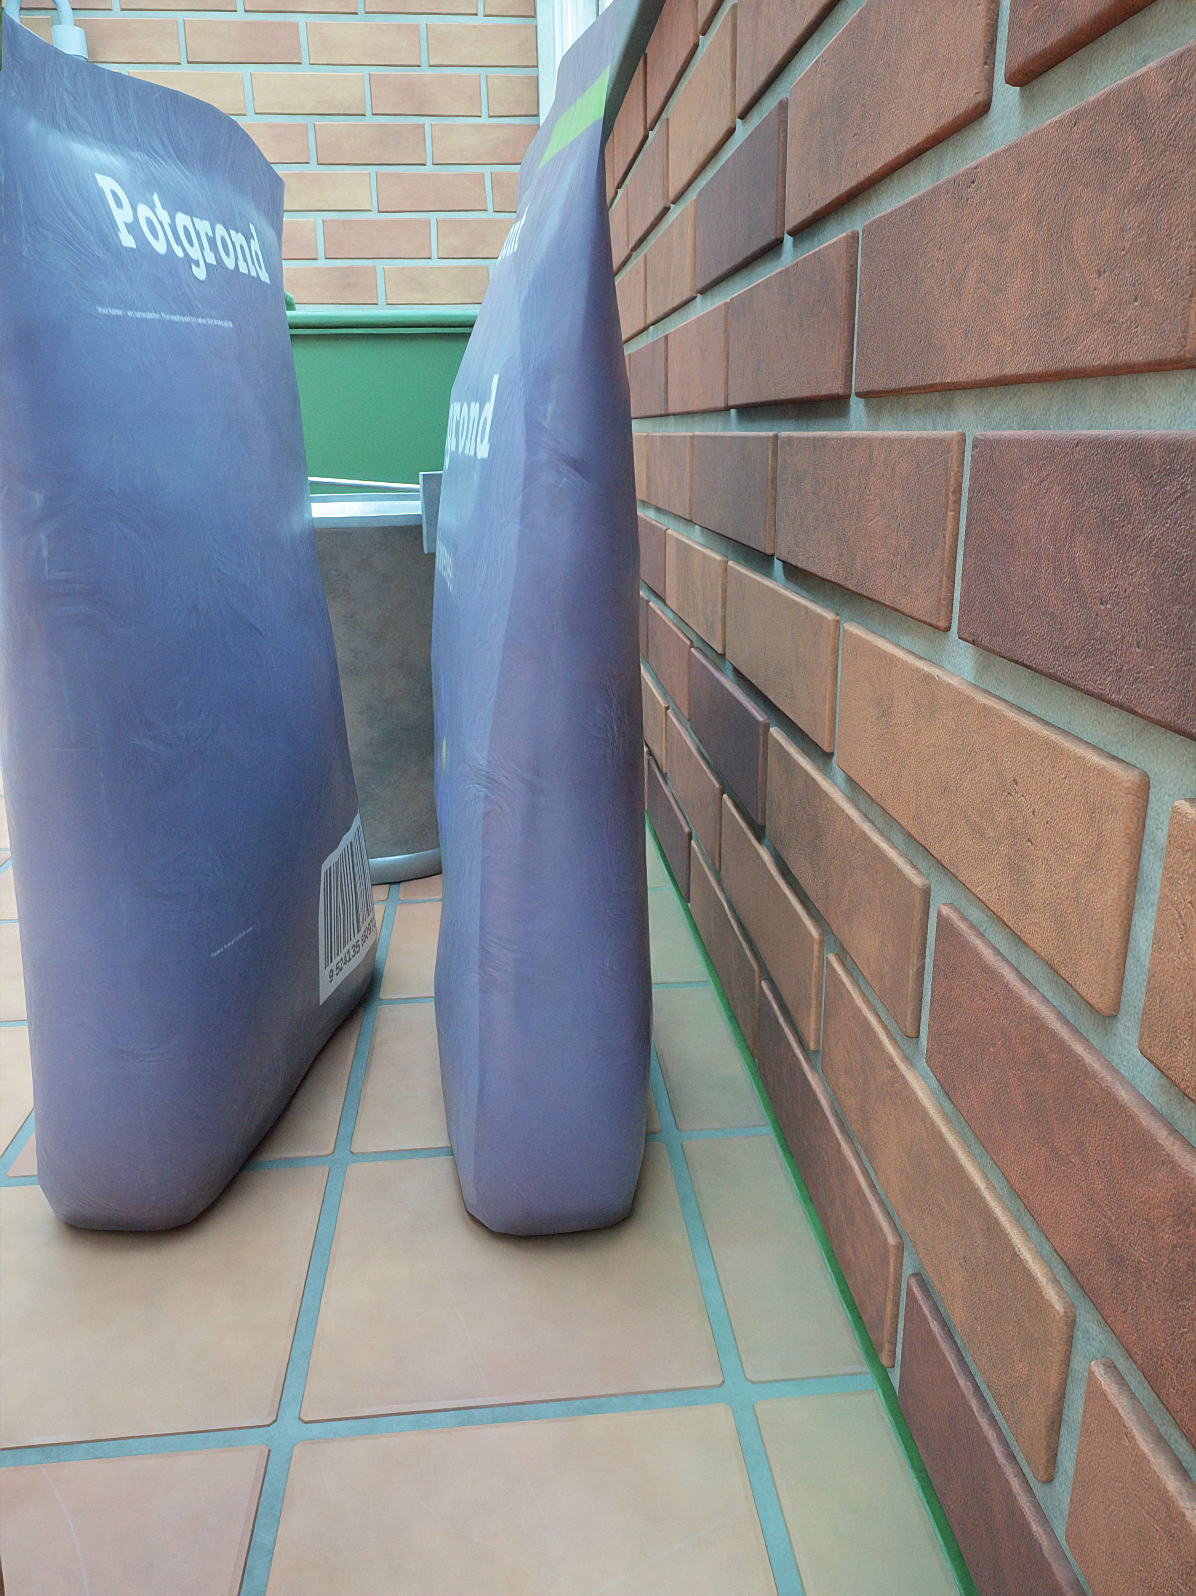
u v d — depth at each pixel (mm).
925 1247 341
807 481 432
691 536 710
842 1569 328
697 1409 382
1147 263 206
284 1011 531
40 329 363
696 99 615
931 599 315
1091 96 223
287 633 514
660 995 662
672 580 760
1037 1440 271
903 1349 364
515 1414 383
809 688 443
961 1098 309
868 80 348
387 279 2072
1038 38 240
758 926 549
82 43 1877
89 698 401
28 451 369
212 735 455
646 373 844
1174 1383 213
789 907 487
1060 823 248
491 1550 335
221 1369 402
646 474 879
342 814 596
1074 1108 246
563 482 369
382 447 1104
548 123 500
